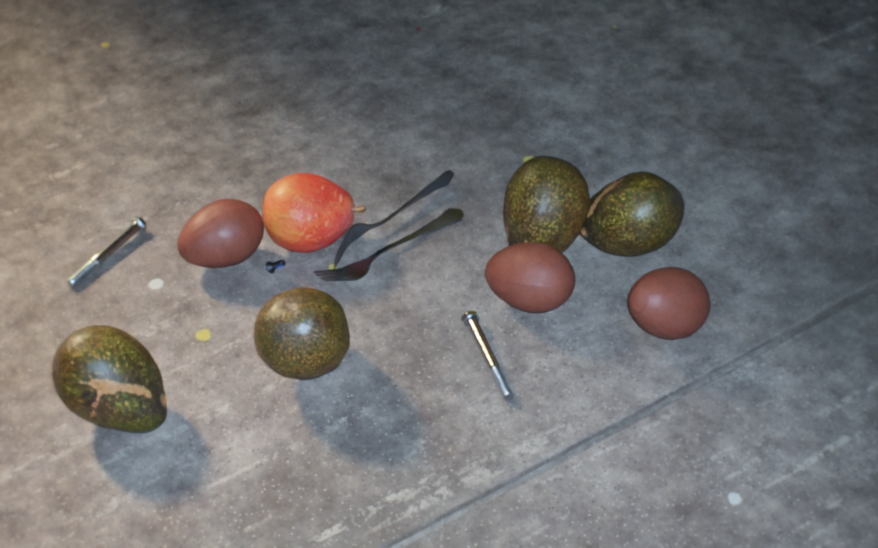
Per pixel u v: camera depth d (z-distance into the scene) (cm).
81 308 110.0
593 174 121.9
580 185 108.4
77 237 117.5
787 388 99.8
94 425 99.5
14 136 130.5
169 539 90.8
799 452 94.9
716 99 130.9
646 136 126.4
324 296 98.6
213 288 111.4
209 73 138.3
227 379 102.8
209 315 108.7
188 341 106.4
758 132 126.3
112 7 150.4
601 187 120.3
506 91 133.4
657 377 101.3
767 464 94.1
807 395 99.2
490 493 93.7
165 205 120.7
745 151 123.9
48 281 112.9
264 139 128.4
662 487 92.8
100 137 129.7
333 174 123.4
